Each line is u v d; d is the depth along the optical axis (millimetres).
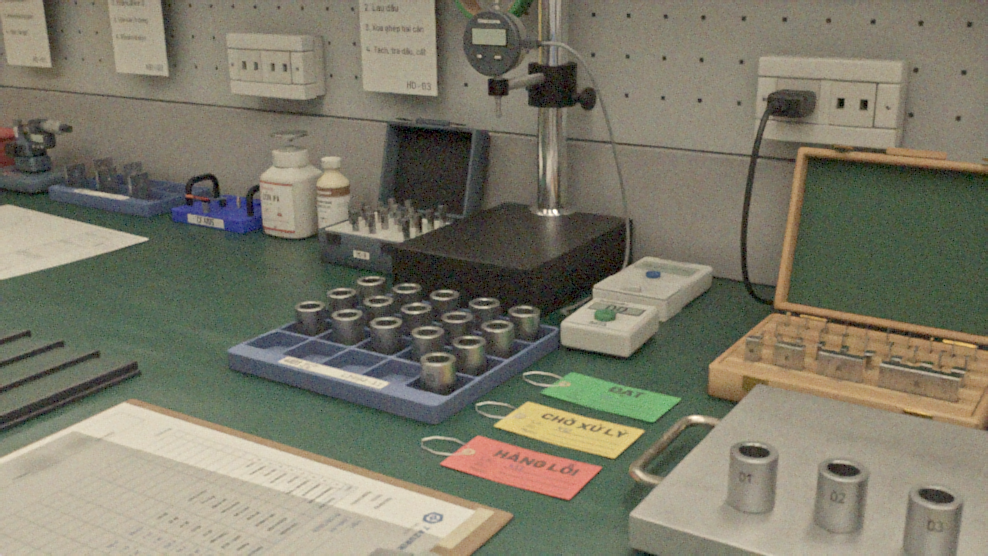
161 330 896
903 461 596
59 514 598
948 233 791
